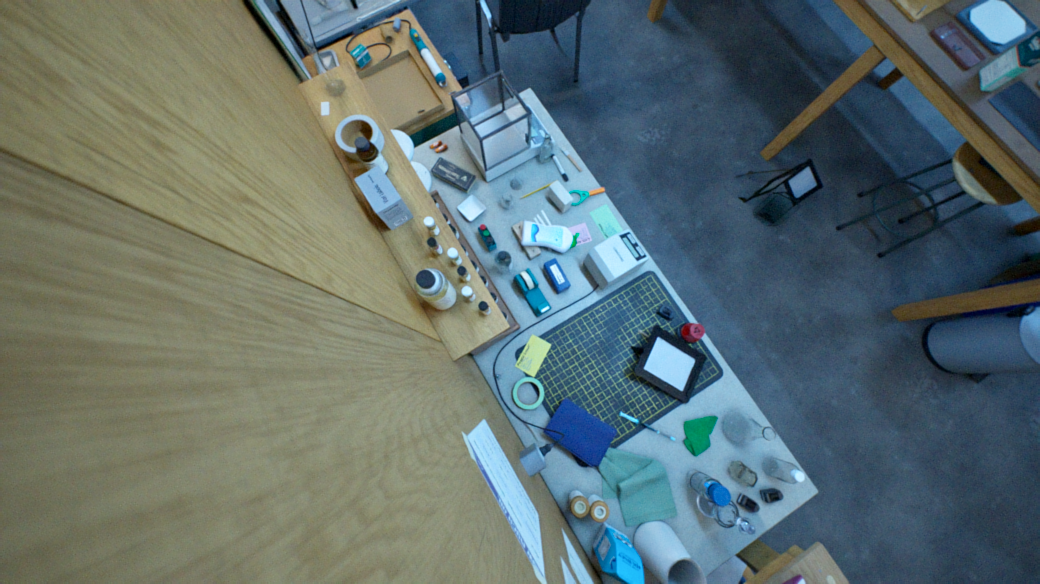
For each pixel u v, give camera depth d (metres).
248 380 0.188
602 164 2.341
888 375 2.083
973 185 1.649
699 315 2.143
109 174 0.179
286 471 0.178
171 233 0.196
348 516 0.202
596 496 1.206
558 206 1.442
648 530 1.171
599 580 1.156
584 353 1.333
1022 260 2.235
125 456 0.117
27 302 0.116
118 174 0.184
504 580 0.372
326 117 0.983
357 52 1.525
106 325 0.135
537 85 2.458
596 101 2.437
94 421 0.115
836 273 2.205
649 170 2.335
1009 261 2.233
